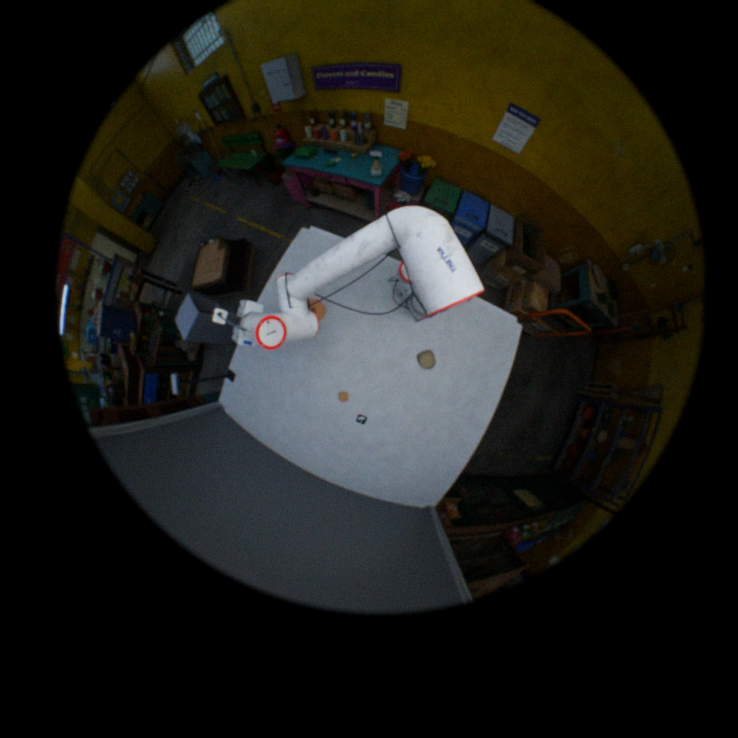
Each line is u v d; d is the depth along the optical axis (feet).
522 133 2.324
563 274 4.853
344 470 2.075
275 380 2.517
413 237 0.989
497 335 2.773
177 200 7.922
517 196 3.919
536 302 3.993
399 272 2.335
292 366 2.603
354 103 3.396
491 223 4.363
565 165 2.210
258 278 5.968
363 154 4.396
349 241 1.229
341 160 4.311
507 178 3.640
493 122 2.511
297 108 3.836
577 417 3.772
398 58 1.863
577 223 3.132
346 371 2.611
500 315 2.876
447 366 2.639
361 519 1.292
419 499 1.851
